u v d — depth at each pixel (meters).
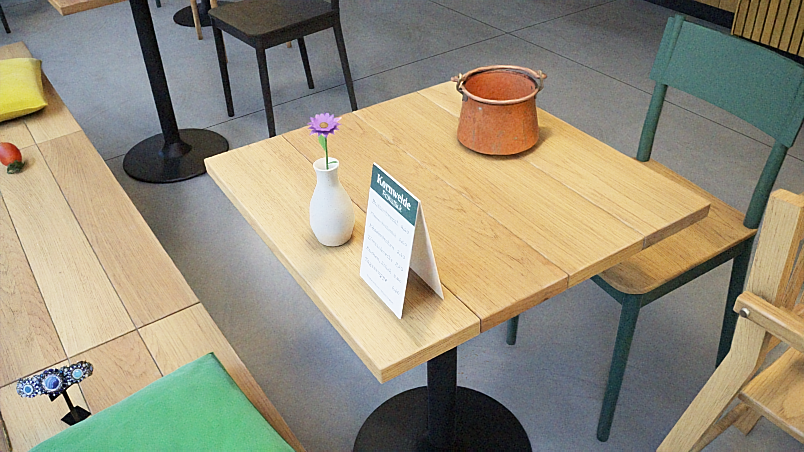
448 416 1.479
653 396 1.716
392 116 1.351
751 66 1.427
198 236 2.319
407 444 1.603
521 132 1.185
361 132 1.304
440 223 1.065
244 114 3.020
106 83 3.346
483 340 1.893
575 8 3.935
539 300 0.949
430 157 1.223
